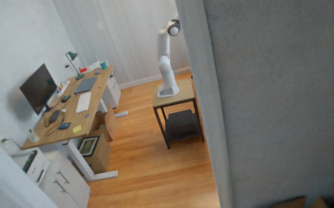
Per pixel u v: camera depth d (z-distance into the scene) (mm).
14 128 1934
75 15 3231
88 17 3263
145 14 3292
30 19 2497
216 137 878
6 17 2099
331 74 752
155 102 2205
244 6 615
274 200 1201
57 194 1683
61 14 3205
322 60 719
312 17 634
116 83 3689
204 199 1893
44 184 1582
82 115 2100
